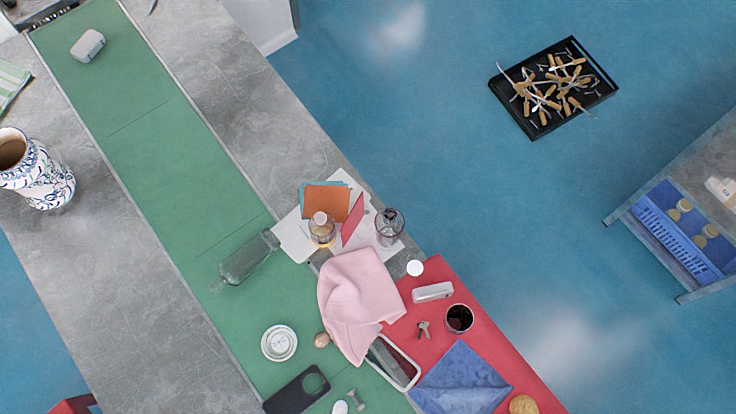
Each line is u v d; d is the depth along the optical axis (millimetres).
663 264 2298
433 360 1519
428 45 2810
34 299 2342
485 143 2617
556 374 2250
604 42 2825
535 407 1448
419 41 2818
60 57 1856
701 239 2246
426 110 2677
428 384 1489
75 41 1879
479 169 2570
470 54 2793
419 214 2490
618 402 2214
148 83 1822
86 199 1679
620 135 2638
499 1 2912
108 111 1784
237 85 1823
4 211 1663
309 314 1560
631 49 2812
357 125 2646
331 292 1559
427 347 1531
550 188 2539
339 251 1626
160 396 1482
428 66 2766
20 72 1815
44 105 1793
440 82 2733
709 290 2131
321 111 2671
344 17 2868
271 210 1669
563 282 2385
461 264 2410
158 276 1597
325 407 1473
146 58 1856
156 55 1862
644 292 2372
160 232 1641
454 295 1580
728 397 2222
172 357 1517
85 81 1823
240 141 1751
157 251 1623
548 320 2327
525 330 2312
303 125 1773
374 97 2701
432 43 2814
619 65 2777
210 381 1496
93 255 1617
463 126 2648
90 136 1753
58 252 1620
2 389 2213
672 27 2863
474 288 2373
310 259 1618
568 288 2376
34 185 1507
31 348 2271
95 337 1535
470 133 2635
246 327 1546
